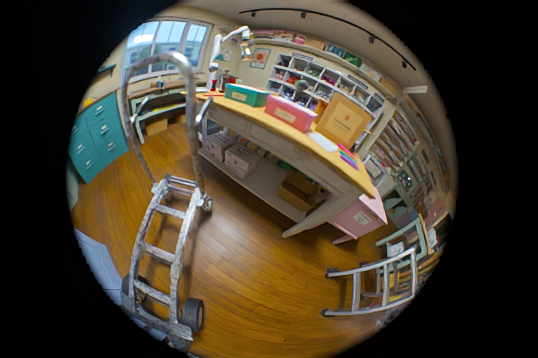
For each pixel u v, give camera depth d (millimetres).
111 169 570
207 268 543
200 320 206
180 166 1027
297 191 941
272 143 449
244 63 1942
